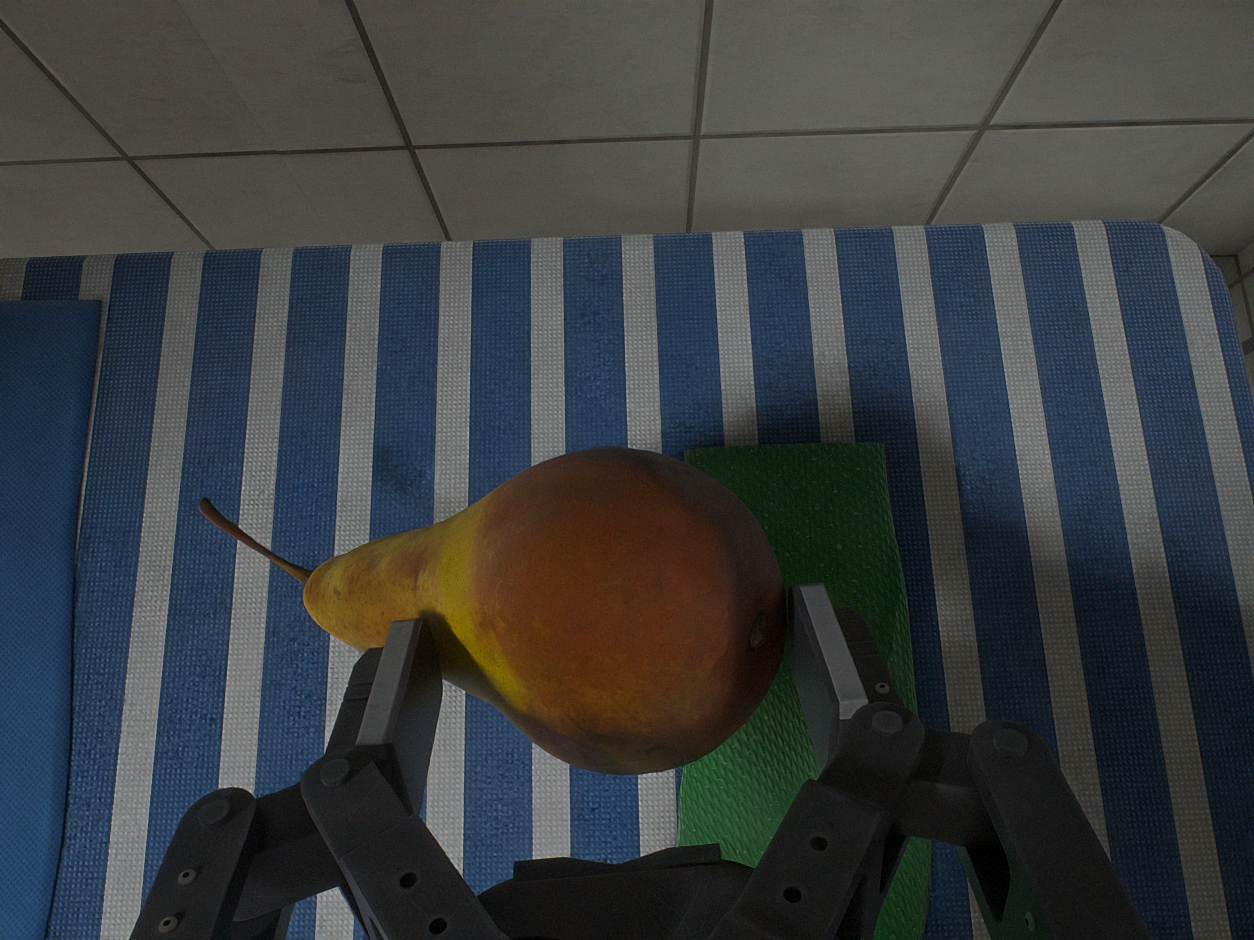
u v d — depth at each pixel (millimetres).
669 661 159
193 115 434
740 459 269
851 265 291
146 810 251
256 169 479
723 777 248
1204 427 276
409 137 456
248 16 373
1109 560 266
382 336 287
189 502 274
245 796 145
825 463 268
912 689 255
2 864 247
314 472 276
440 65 405
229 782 253
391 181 493
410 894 122
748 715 178
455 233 549
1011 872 129
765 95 433
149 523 272
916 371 281
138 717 258
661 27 387
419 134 454
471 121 445
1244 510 269
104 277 293
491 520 176
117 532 272
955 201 531
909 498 271
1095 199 533
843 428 277
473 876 246
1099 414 277
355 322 288
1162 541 267
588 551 161
